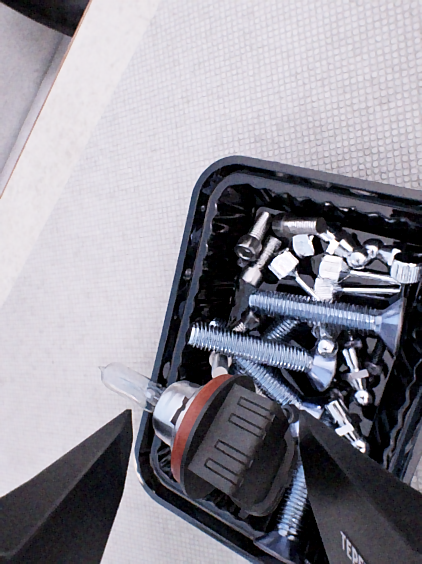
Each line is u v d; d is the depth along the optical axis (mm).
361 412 197
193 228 189
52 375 288
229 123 217
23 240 292
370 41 185
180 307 197
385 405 182
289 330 199
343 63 190
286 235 194
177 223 235
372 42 184
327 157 196
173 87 230
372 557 76
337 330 187
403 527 69
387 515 72
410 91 179
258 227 200
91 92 256
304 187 170
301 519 176
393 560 69
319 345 180
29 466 305
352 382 181
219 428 97
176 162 233
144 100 239
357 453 94
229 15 213
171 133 233
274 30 203
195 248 192
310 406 191
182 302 197
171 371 205
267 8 204
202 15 219
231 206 197
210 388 100
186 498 206
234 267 213
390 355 190
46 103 274
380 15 182
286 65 202
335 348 179
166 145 235
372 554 76
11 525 69
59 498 77
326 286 189
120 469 105
